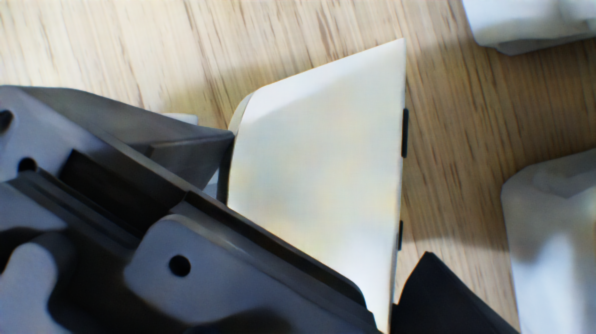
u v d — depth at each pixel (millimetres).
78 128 71
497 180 236
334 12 220
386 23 223
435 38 226
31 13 208
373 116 131
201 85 219
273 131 145
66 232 60
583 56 233
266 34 219
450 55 227
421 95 228
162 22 214
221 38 217
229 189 146
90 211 66
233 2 216
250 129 150
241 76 220
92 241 60
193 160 116
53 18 209
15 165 72
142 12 213
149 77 216
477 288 242
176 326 61
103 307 61
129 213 74
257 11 217
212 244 59
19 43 209
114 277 61
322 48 222
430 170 233
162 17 214
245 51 219
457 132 232
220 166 151
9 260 55
